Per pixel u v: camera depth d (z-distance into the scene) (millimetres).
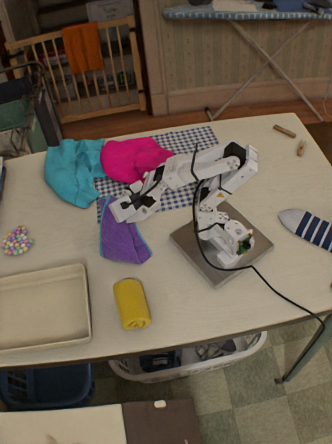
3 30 2083
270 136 993
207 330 655
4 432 472
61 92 2467
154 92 2432
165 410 519
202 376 1430
